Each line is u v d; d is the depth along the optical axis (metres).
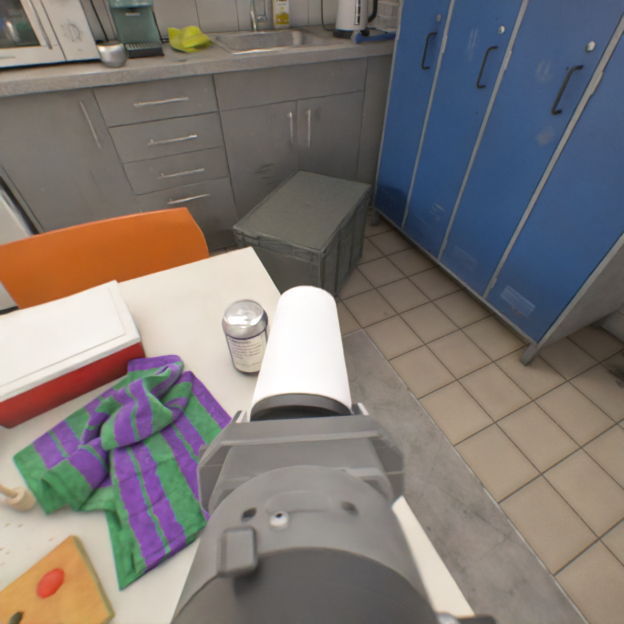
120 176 1.469
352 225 1.599
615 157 0.936
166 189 1.589
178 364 0.535
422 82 1.447
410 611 0.089
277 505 0.114
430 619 0.094
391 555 0.106
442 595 0.359
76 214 1.489
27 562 0.377
